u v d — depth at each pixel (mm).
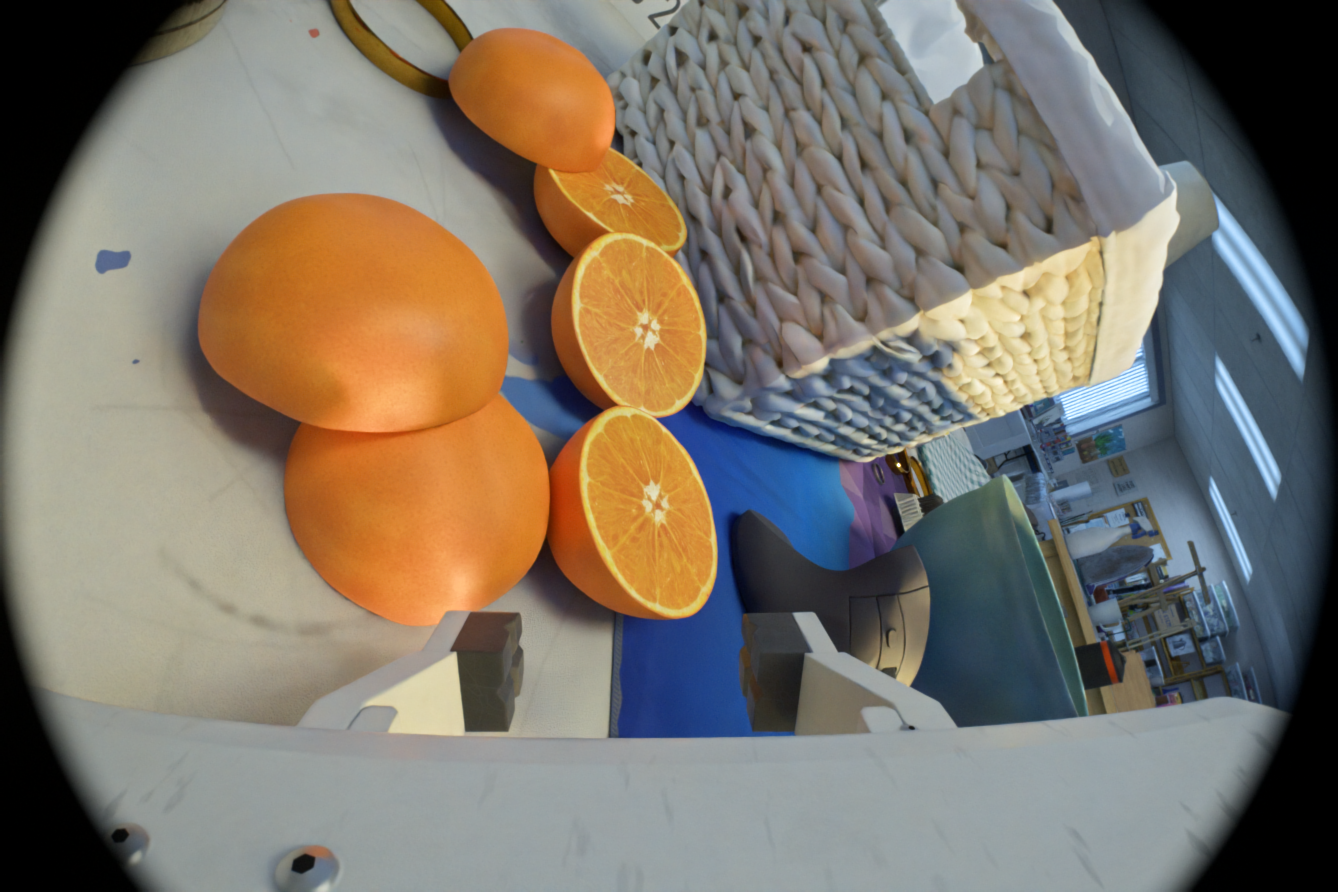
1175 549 6391
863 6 245
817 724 103
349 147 179
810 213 257
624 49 412
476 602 145
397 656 138
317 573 130
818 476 402
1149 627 6256
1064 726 72
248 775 59
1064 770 63
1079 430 6817
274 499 128
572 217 223
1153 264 199
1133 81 3189
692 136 301
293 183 158
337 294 108
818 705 102
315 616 127
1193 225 1455
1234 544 5548
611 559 162
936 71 382
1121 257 194
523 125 208
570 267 205
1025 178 199
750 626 114
